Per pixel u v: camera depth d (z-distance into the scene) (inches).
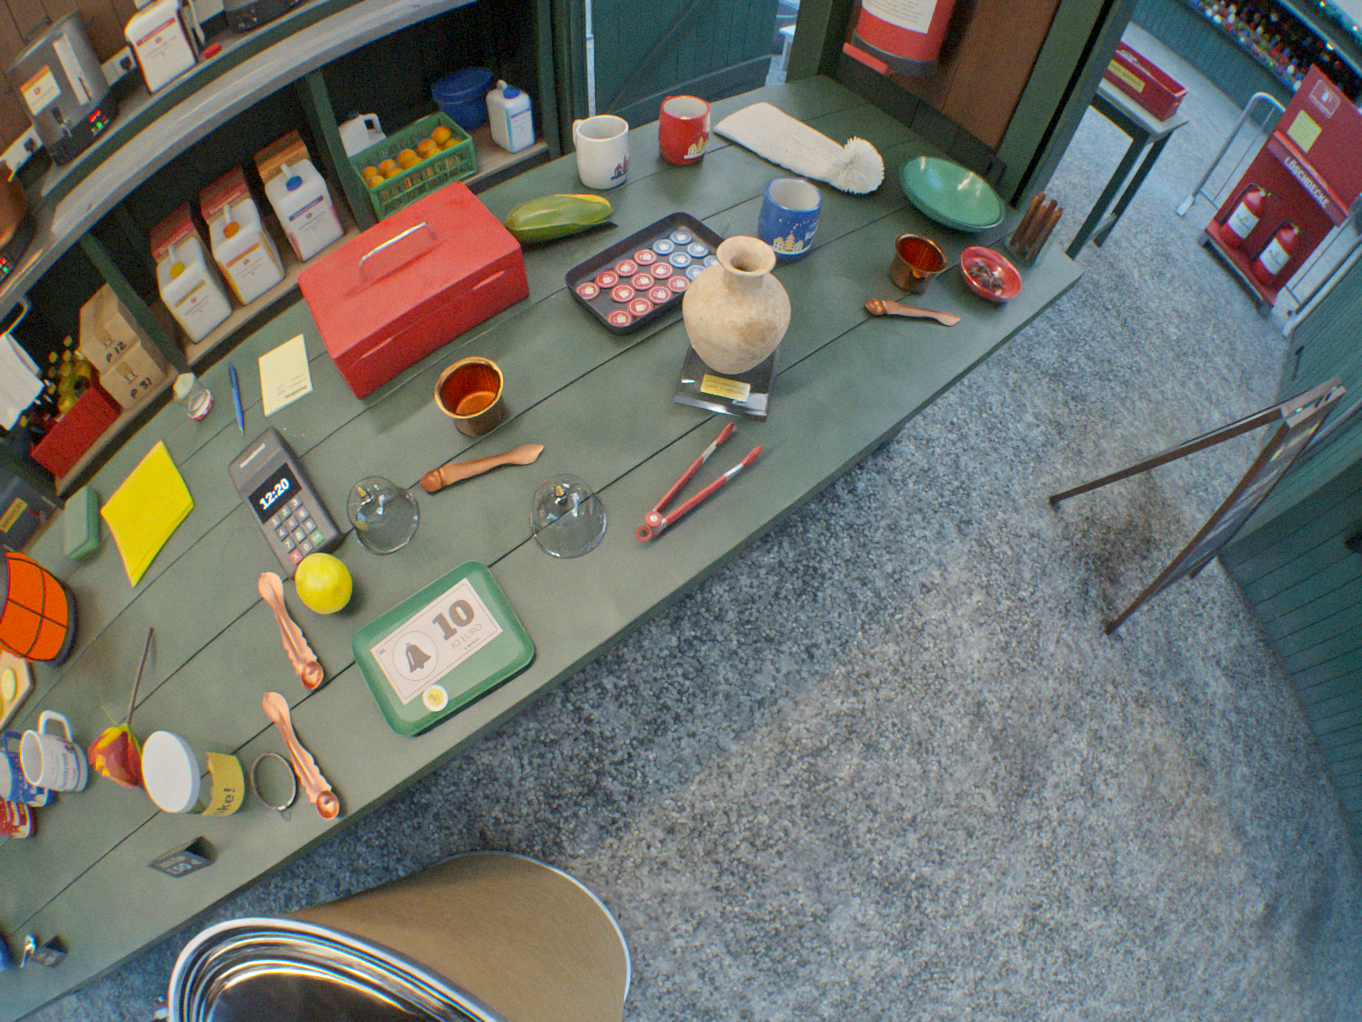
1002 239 34.72
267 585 23.25
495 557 24.83
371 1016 16.38
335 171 77.44
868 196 34.92
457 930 24.93
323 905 23.63
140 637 21.59
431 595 23.78
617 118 31.07
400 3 48.47
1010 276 32.27
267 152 64.08
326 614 23.28
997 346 31.63
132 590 22.44
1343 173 55.61
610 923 47.12
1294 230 73.78
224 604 22.87
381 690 22.13
